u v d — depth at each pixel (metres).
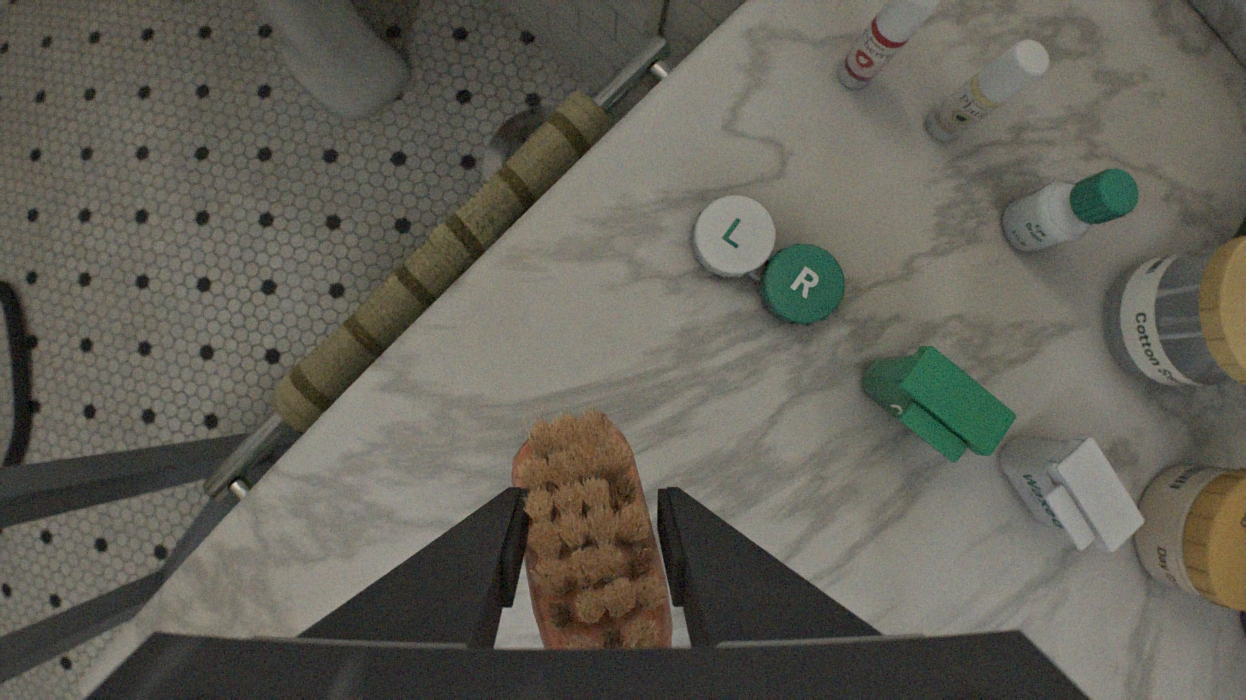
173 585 0.255
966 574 0.269
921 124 0.280
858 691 0.056
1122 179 0.220
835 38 0.281
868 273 0.275
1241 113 0.290
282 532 0.258
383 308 0.370
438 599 0.095
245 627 0.255
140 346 1.093
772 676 0.059
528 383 0.266
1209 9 0.284
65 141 1.108
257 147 1.123
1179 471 0.266
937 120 0.271
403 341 0.266
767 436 0.269
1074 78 0.286
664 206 0.273
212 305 1.104
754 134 0.277
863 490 0.270
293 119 1.129
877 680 0.058
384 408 0.263
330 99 1.083
